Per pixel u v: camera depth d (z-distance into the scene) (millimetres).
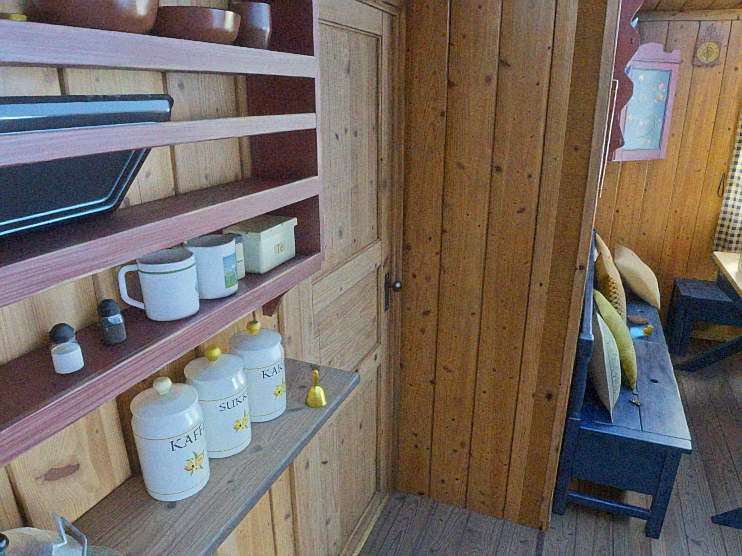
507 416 1959
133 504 763
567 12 1478
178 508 758
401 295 1971
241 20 818
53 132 480
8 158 443
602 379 1997
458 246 1829
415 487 2241
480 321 1896
